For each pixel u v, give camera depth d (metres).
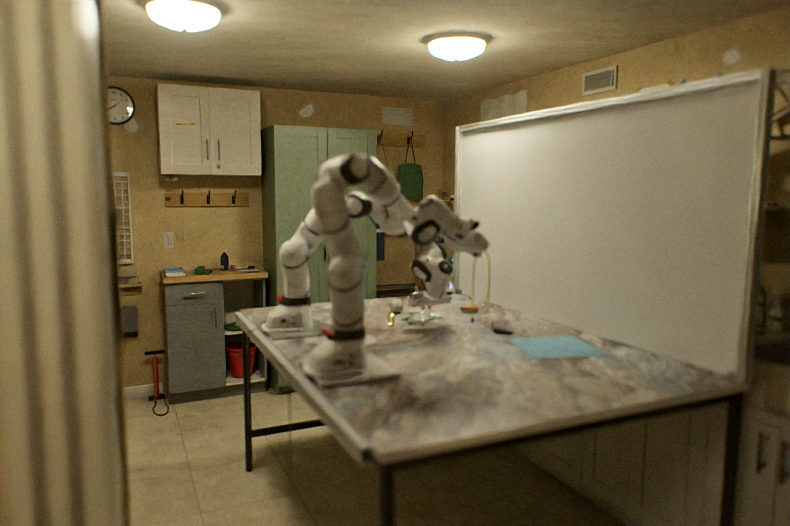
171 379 3.998
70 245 0.662
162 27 2.761
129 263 4.115
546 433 1.598
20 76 0.626
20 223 0.664
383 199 2.061
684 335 2.127
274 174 4.042
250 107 4.061
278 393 4.291
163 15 2.348
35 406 0.705
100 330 0.750
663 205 2.182
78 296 0.671
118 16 2.593
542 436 1.593
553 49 3.155
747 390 2.028
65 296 0.726
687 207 2.091
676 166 2.124
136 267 4.137
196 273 4.036
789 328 2.457
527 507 2.781
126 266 4.110
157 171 4.123
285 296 2.533
